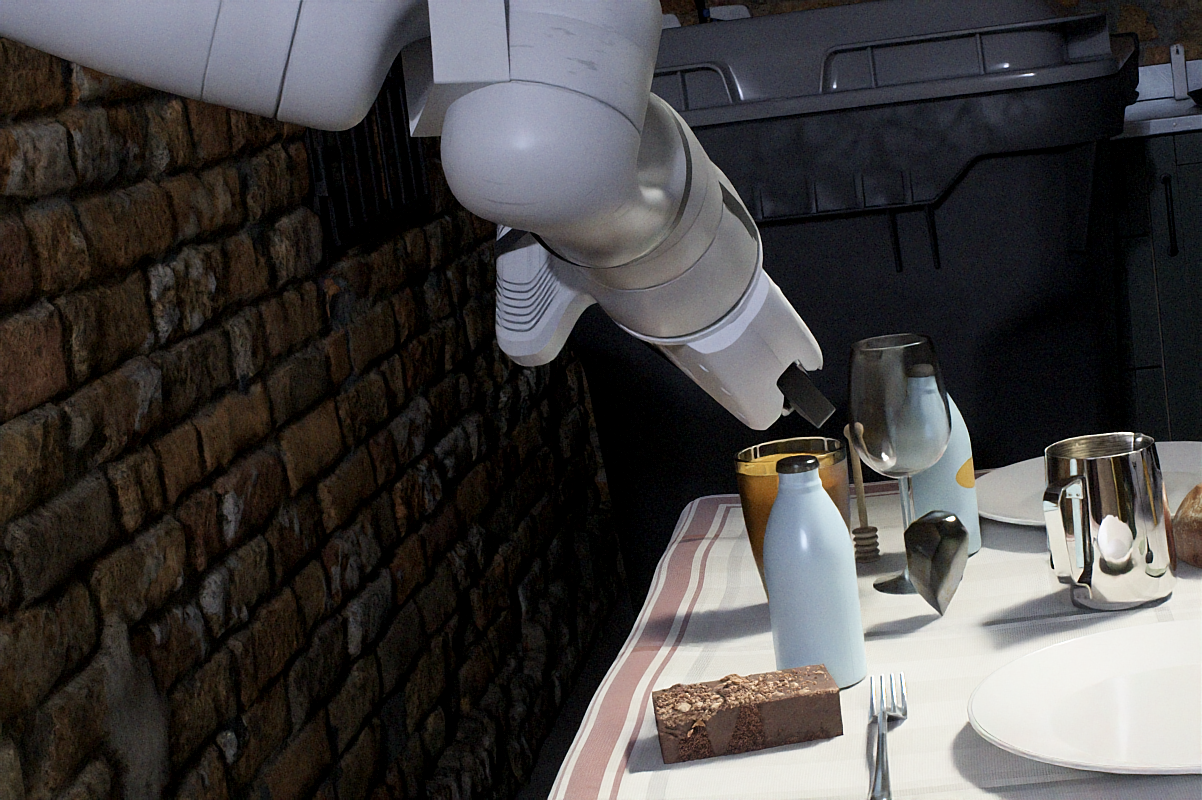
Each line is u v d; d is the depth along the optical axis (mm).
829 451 1634
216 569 2391
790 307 966
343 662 2792
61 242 2054
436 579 3302
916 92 2633
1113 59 2640
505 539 3840
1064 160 2668
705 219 875
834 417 2819
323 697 2687
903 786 1239
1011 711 1292
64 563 1981
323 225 2920
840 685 1425
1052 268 2695
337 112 767
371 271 3134
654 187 830
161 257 2323
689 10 4513
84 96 2141
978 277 2710
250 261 2599
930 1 2681
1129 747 1225
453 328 3556
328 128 780
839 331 2772
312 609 2704
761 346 959
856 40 2684
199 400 2401
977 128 2622
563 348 4491
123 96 2269
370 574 2994
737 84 2731
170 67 755
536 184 760
